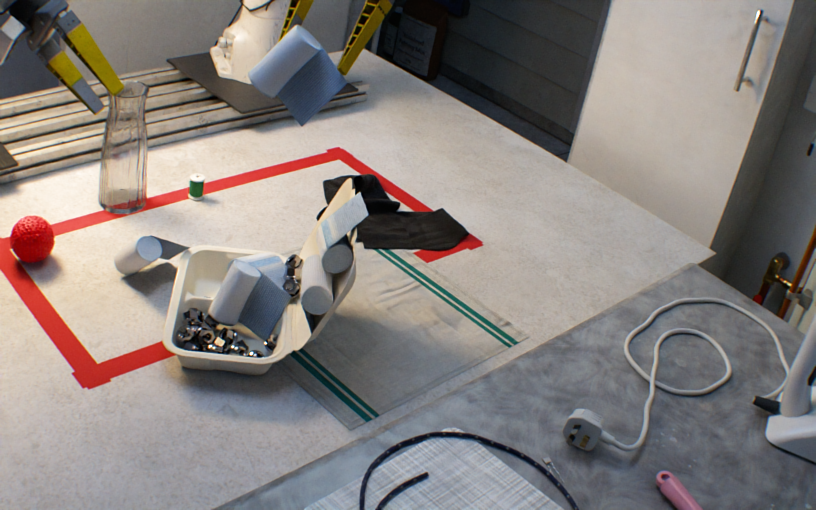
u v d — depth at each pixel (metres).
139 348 1.166
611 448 0.934
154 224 1.419
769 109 1.670
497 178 1.767
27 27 1.053
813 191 1.767
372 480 0.837
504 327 1.353
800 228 1.812
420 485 0.842
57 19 1.042
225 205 1.505
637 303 1.183
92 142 1.530
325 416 1.127
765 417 1.020
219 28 2.379
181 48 2.330
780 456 0.962
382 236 1.495
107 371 1.116
